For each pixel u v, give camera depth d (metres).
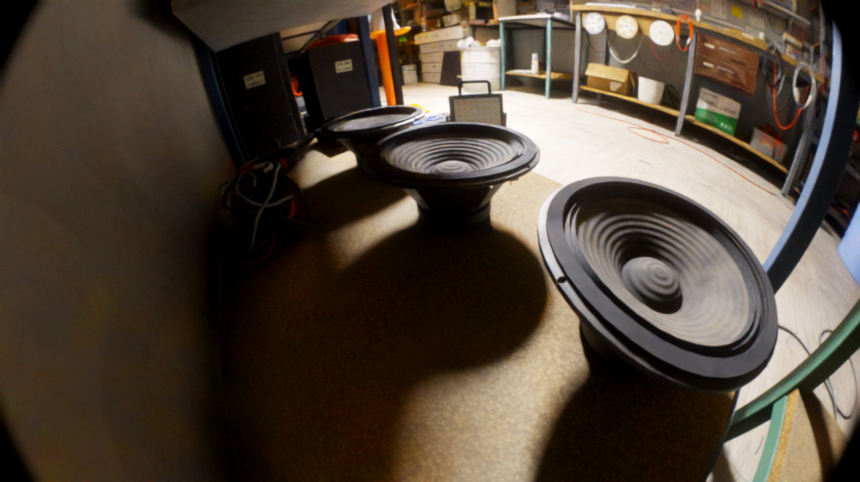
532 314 0.224
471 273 0.272
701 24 0.679
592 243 0.168
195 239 0.289
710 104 1.011
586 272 0.133
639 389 0.151
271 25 0.471
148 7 0.152
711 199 0.672
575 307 0.117
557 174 0.853
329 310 0.250
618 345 0.096
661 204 0.184
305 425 0.162
